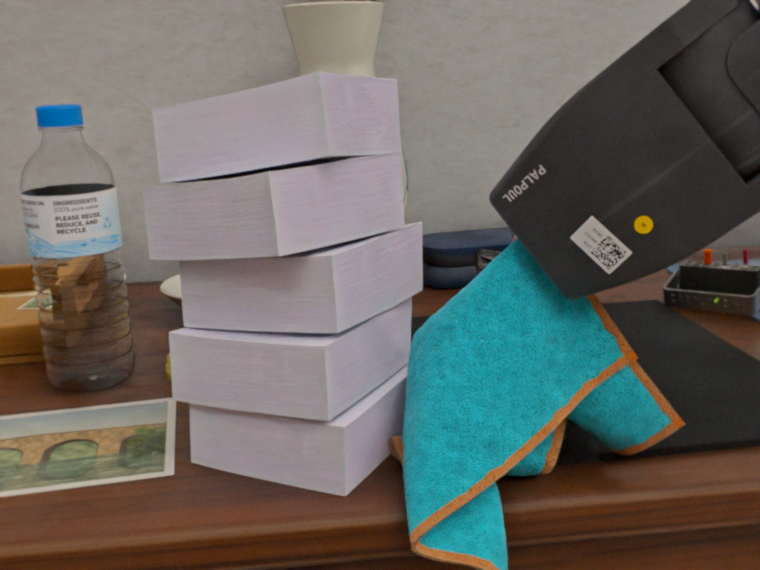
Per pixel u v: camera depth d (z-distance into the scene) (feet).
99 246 1.707
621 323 2.068
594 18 2.652
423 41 2.612
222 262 1.345
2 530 1.260
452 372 1.294
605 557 1.375
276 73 2.588
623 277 1.186
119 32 2.511
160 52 2.537
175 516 1.282
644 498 1.312
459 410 1.272
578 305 1.297
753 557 1.406
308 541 1.265
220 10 2.526
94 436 1.566
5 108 2.528
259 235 1.214
